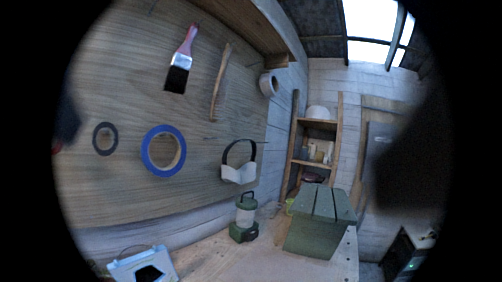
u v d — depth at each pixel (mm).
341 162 1206
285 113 919
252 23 351
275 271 315
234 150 511
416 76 543
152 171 218
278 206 819
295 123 1001
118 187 181
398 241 579
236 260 357
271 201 918
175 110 297
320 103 1333
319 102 1339
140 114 219
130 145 208
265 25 356
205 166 407
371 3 285
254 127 597
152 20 154
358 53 947
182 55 225
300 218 405
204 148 396
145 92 217
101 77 112
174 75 223
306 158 997
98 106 125
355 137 1122
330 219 328
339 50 1054
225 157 418
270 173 849
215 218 497
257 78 561
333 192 552
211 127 407
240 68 463
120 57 134
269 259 376
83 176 101
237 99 482
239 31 403
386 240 741
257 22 343
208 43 321
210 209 468
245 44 454
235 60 432
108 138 158
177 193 327
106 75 121
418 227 438
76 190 78
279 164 950
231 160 505
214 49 346
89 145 117
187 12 218
